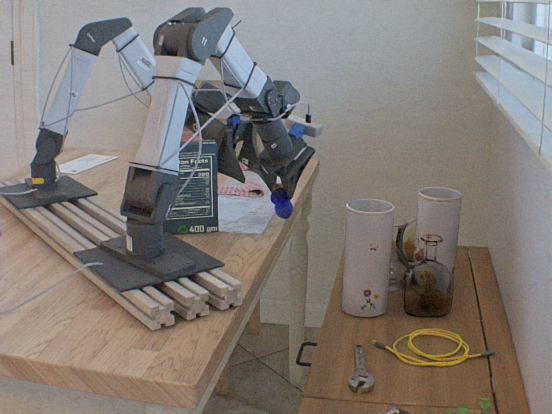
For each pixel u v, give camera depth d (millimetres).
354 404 1379
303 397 1406
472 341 1636
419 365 1526
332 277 2654
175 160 1173
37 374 935
